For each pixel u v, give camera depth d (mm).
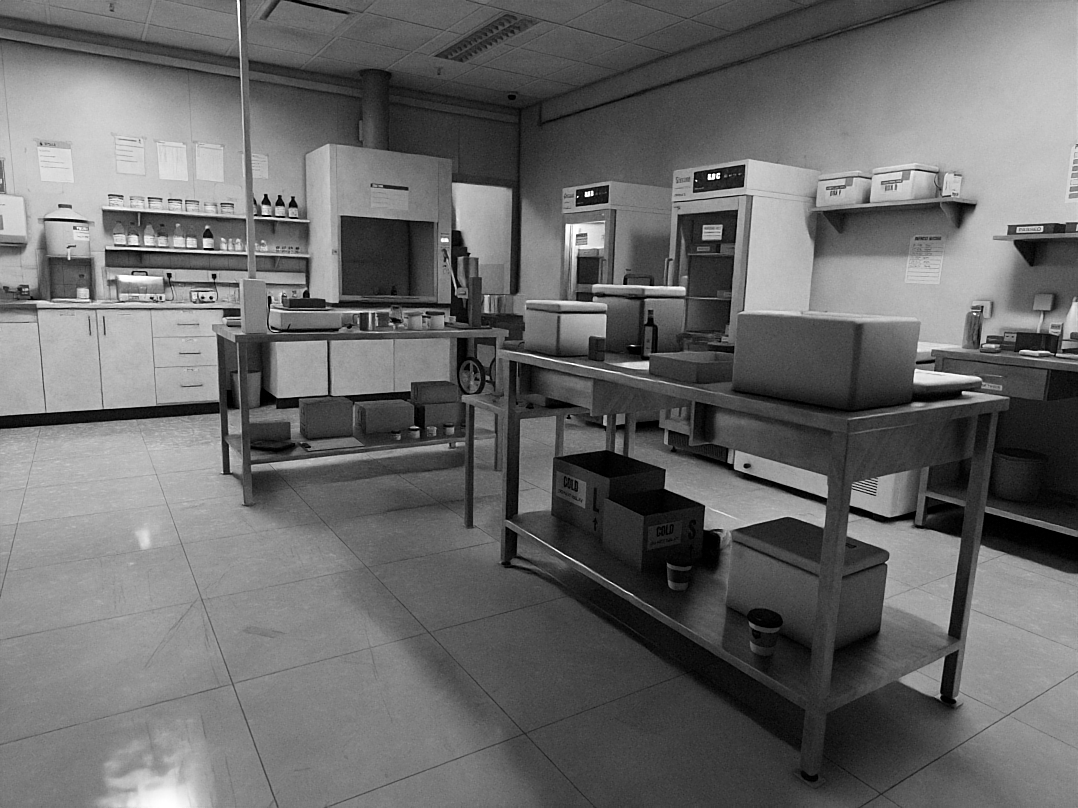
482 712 1896
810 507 3735
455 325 4195
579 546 2557
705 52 5198
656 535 2355
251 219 3336
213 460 4310
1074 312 3278
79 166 5441
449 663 2131
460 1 4543
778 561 1950
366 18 4895
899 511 3506
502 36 5249
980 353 3141
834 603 1589
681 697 1991
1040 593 2750
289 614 2406
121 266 5685
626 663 2160
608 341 2766
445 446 4834
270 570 2754
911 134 3966
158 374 5388
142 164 5656
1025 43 3467
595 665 2143
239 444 3800
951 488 3446
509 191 7505
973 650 2299
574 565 2427
